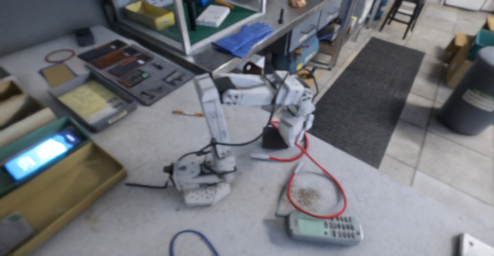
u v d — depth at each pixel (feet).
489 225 4.267
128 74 2.406
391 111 6.357
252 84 1.159
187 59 2.679
